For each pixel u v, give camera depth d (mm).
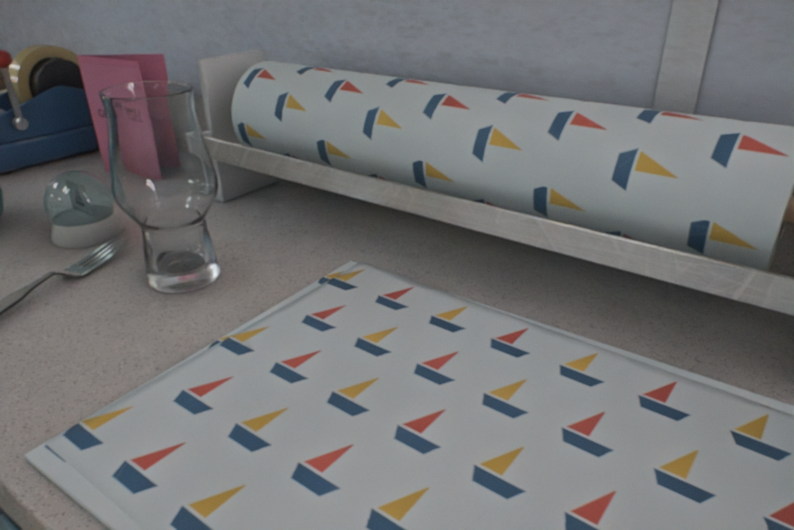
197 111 843
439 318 479
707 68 472
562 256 583
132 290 532
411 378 413
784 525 307
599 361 428
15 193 747
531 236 459
